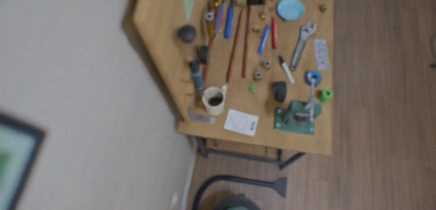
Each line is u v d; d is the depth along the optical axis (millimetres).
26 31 310
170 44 625
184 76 760
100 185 539
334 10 2084
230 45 1150
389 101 1807
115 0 496
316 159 1691
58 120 386
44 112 356
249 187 1647
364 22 2035
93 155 496
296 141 994
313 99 798
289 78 1073
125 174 658
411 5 2073
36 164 331
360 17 2052
